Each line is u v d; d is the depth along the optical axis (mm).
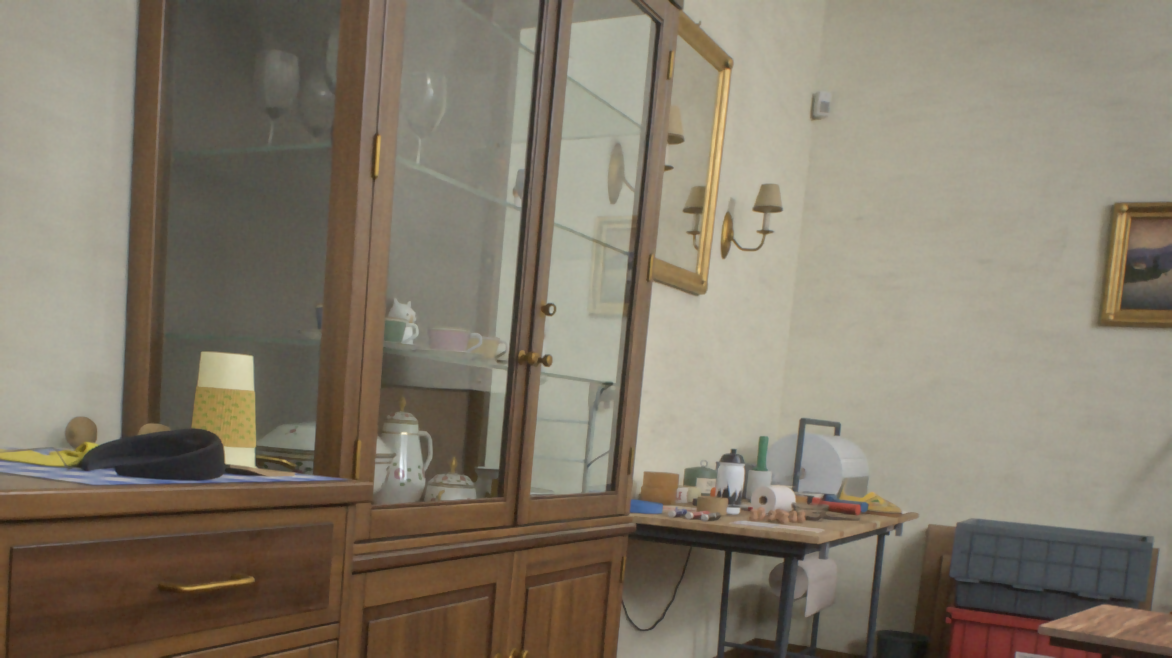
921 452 4792
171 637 1204
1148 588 4324
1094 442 4470
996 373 4634
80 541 1082
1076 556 3907
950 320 4711
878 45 4799
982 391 4664
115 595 1126
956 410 4716
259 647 1333
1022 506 4610
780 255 4784
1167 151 4295
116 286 1750
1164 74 4287
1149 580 4324
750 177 4319
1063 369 4512
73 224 1668
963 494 4719
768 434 4968
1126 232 4356
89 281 1705
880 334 4851
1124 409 4412
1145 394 4374
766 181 4494
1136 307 4365
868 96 4830
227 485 1232
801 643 5081
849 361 4920
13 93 1558
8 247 1579
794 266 4986
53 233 1640
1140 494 4399
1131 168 4358
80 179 1670
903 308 4801
